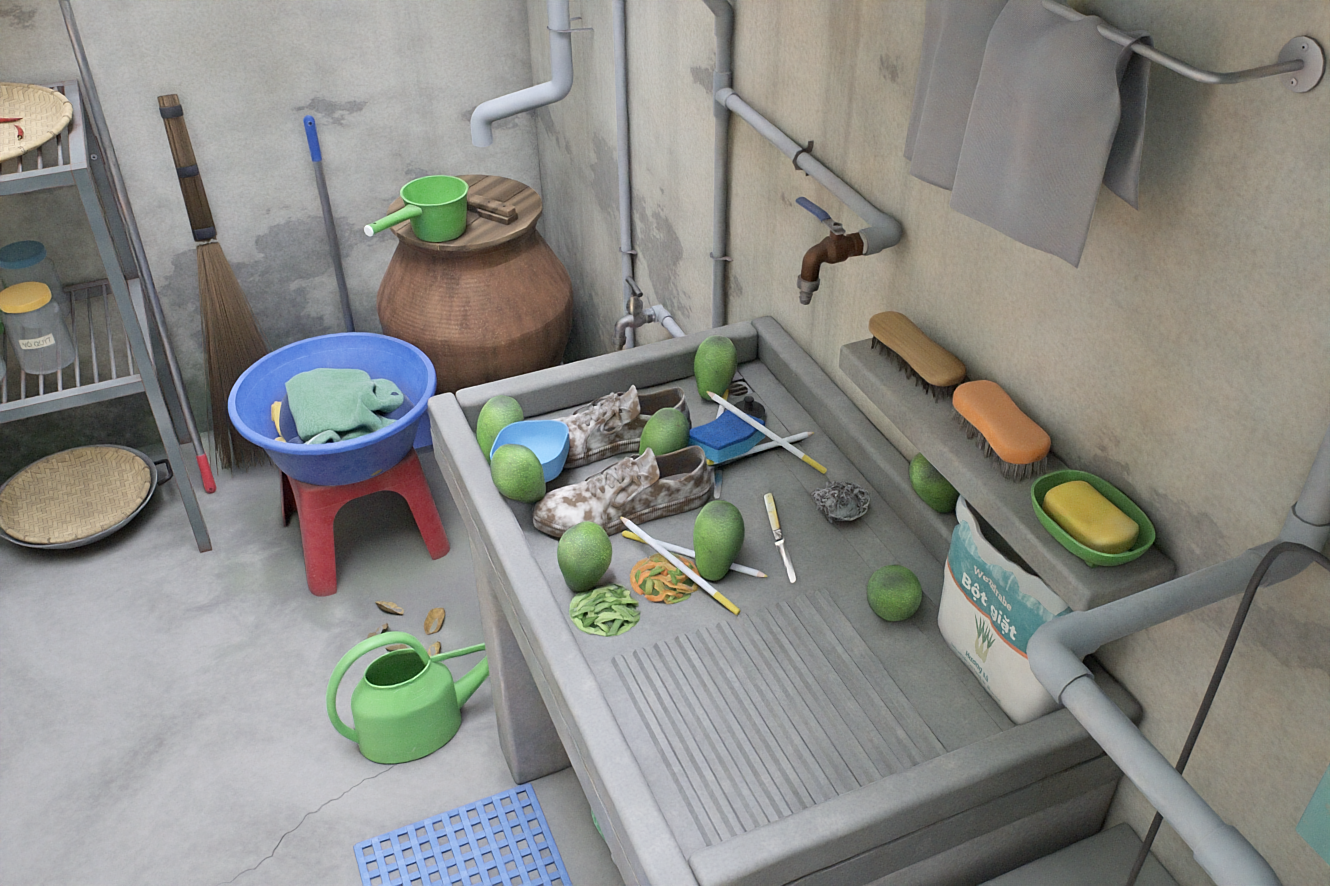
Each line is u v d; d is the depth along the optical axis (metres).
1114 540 1.137
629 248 2.414
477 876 1.998
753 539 1.551
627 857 1.186
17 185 2.049
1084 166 0.994
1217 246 1.015
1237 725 1.139
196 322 2.799
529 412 1.751
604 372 1.766
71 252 2.594
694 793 1.237
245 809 2.103
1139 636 1.242
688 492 1.575
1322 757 1.050
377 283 2.930
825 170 1.579
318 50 2.564
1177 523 1.146
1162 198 1.059
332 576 2.500
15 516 2.633
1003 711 1.322
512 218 2.569
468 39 2.681
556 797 2.120
